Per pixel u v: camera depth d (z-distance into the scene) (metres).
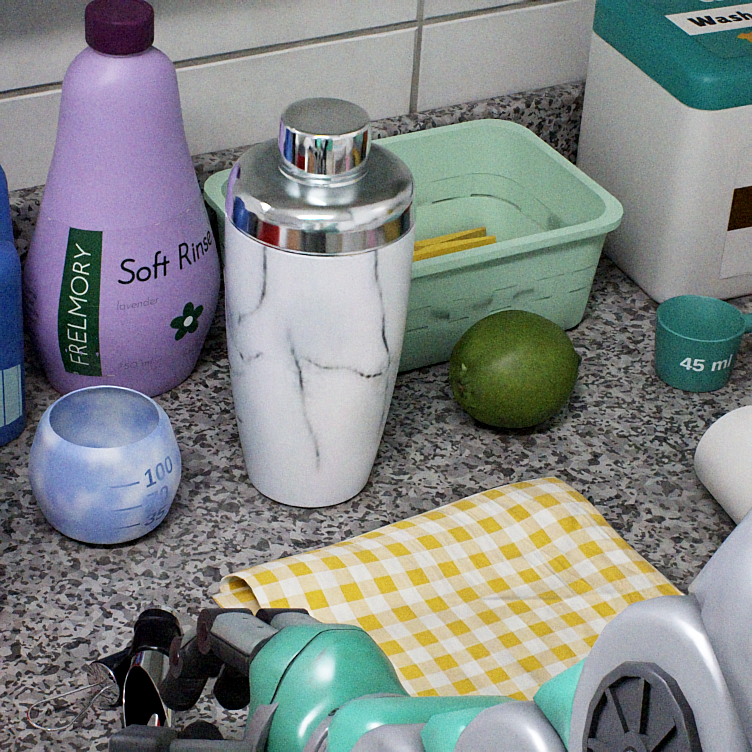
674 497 1.097
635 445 1.134
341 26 1.239
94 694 0.946
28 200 1.175
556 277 1.189
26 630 0.983
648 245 1.247
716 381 1.177
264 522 1.060
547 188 1.250
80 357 1.110
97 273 1.086
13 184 1.187
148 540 1.043
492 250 1.147
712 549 1.063
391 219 0.980
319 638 0.740
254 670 0.748
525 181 1.269
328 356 1.005
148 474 1.011
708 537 1.071
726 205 1.220
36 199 1.177
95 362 1.111
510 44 1.306
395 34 1.261
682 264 1.233
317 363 1.007
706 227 1.223
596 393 1.174
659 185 1.223
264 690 0.741
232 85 1.224
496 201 1.290
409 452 1.117
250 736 0.735
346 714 0.665
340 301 0.989
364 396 1.029
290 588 0.991
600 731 0.503
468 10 1.278
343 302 0.990
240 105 1.233
